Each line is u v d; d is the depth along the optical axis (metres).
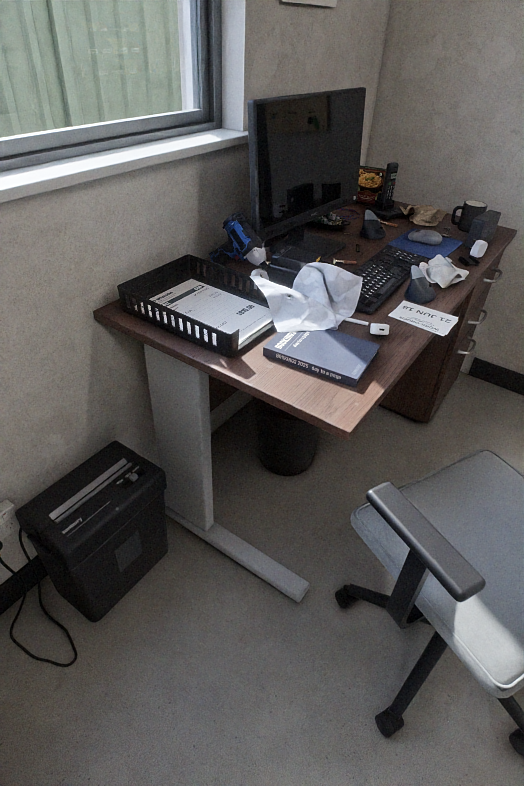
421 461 1.832
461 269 1.394
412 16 1.729
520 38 1.587
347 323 1.172
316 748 1.092
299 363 1.007
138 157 1.068
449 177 1.928
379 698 1.181
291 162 1.274
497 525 1.043
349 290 1.190
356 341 1.068
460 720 1.150
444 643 1.185
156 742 1.086
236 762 1.064
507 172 1.803
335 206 1.528
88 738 1.084
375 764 1.073
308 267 1.207
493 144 1.784
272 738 1.104
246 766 1.059
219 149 1.307
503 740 1.120
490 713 1.165
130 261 1.201
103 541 1.144
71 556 1.065
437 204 2.006
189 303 1.196
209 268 1.273
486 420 2.042
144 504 1.231
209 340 1.031
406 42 1.781
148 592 1.368
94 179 0.992
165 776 1.037
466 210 1.698
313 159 1.347
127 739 1.087
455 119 1.815
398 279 1.355
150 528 1.316
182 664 1.221
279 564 1.415
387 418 2.020
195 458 1.302
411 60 1.801
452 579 0.712
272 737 1.105
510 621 0.877
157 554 1.415
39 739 1.077
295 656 1.250
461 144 1.845
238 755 1.074
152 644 1.256
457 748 1.104
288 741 1.100
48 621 1.287
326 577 1.433
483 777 1.062
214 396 1.483
